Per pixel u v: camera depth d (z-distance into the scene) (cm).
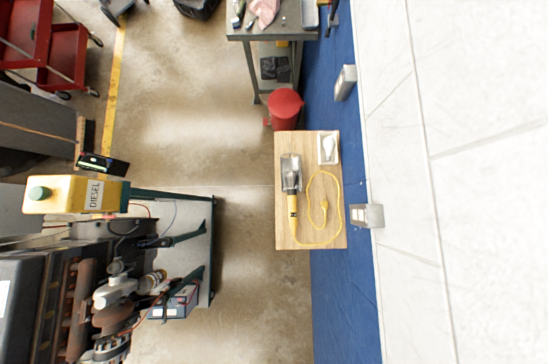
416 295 33.8
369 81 49.8
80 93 186.7
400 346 38.7
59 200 50.5
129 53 193.9
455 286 26.1
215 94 187.3
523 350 18.9
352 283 64.7
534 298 18.0
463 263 24.9
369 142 50.5
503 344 20.6
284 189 70.9
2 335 49.3
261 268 162.3
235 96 187.0
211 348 152.7
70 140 161.8
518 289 19.2
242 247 164.9
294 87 160.5
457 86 25.3
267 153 178.2
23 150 142.4
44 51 141.9
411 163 34.4
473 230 23.5
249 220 168.5
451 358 27.0
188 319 155.9
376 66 46.1
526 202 18.4
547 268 17.0
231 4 104.2
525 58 18.3
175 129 181.4
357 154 58.5
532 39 17.7
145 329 154.6
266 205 170.7
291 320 156.2
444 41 27.1
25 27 146.7
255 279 161.0
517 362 19.4
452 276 26.6
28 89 160.6
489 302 21.9
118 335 67.2
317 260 128.2
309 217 69.9
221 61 193.0
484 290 22.4
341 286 76.9
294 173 66.0
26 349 53.2
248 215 169.2
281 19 102.9
